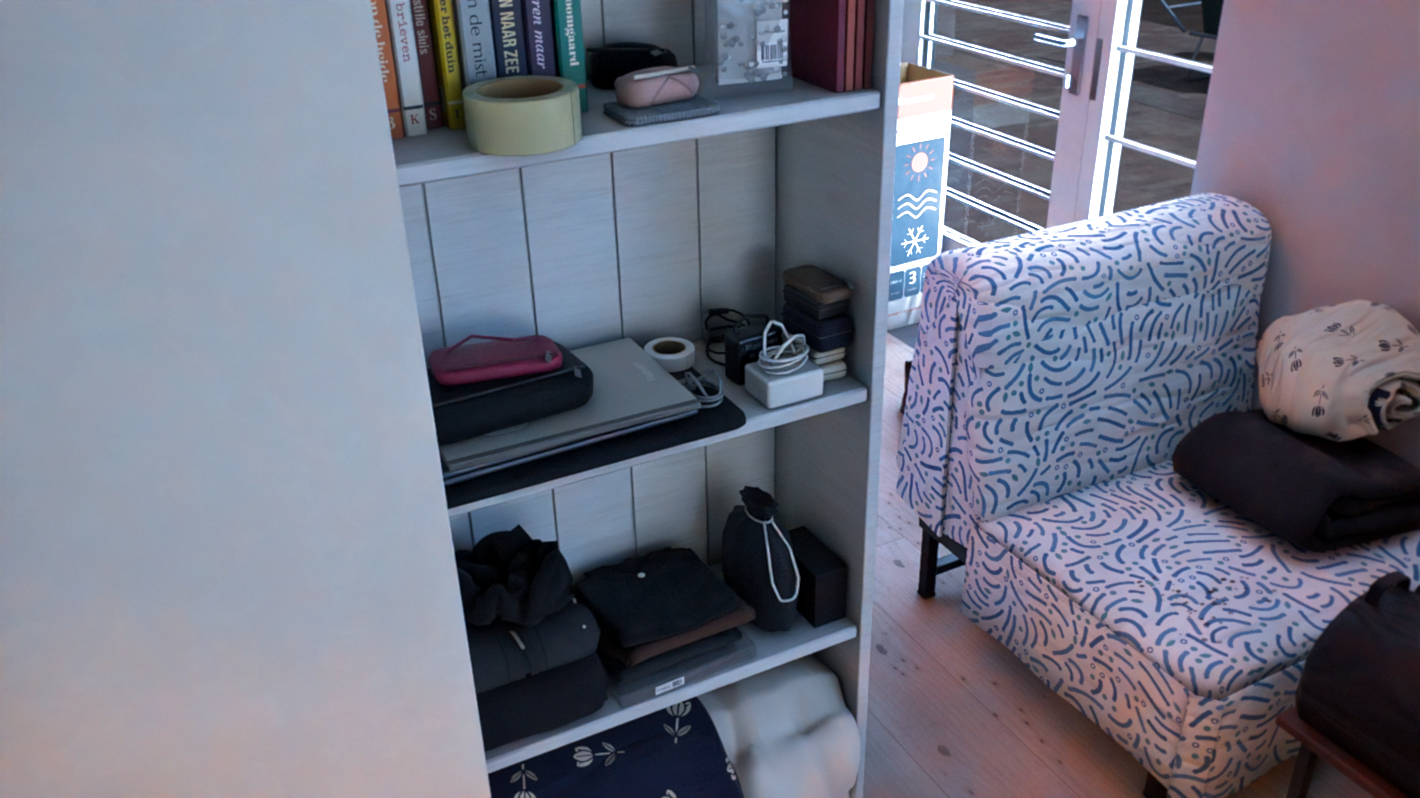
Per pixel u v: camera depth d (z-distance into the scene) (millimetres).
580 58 1166
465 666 869
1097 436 2512
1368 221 2453
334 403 737
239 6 622
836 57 1222
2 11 575
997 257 2357
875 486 1476
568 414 1284
